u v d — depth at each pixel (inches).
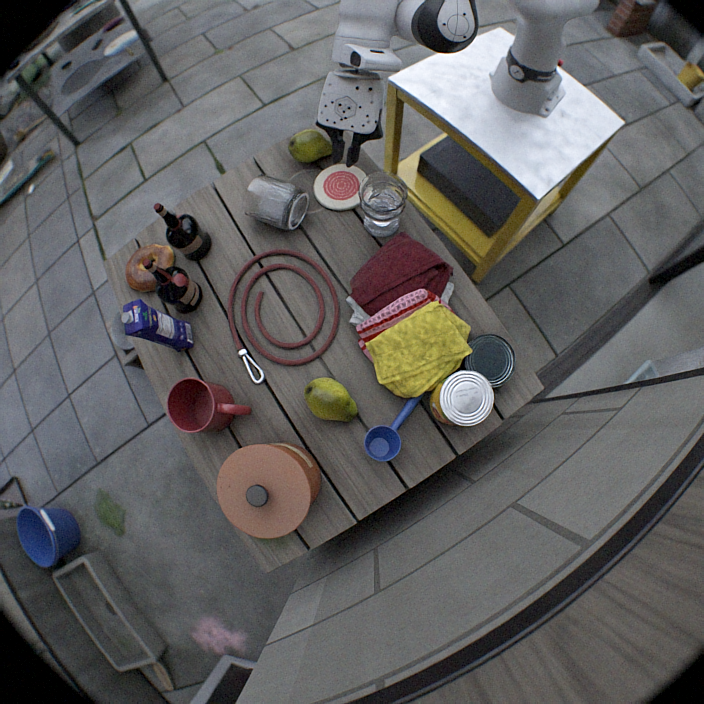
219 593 45.56
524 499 17.72
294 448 22.80
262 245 27.62
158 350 26.31
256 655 43.66
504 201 44.72
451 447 25.95
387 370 24.25
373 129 23.65
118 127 59.75
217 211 28.19
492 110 32.26
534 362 51.19
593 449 17.16
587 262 53.85
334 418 23.43
